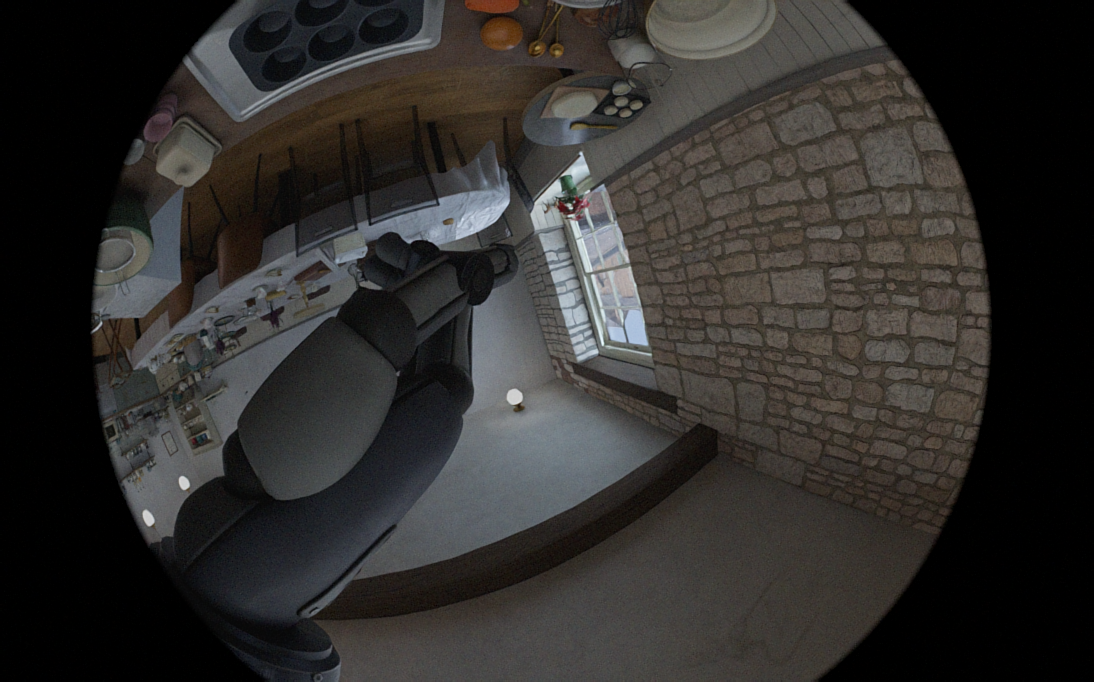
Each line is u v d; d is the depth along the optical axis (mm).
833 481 734
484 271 85
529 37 356
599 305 3244
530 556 1122
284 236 1232
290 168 1259
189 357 1189
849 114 313
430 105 1431
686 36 290
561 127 1077
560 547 1187
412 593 901
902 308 390
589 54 440
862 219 478
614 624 728
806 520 744
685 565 922
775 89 509
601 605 860
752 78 569
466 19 265
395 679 390
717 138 934
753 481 1222
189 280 770
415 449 56
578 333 3351
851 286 612
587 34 364
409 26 212
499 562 1089
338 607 716
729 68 623
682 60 780
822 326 791
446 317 75
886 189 321
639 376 2489
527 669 548
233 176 862
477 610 934
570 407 3167
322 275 1933
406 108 1355
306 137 1083
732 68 612
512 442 2752
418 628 781
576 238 3089
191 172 148
